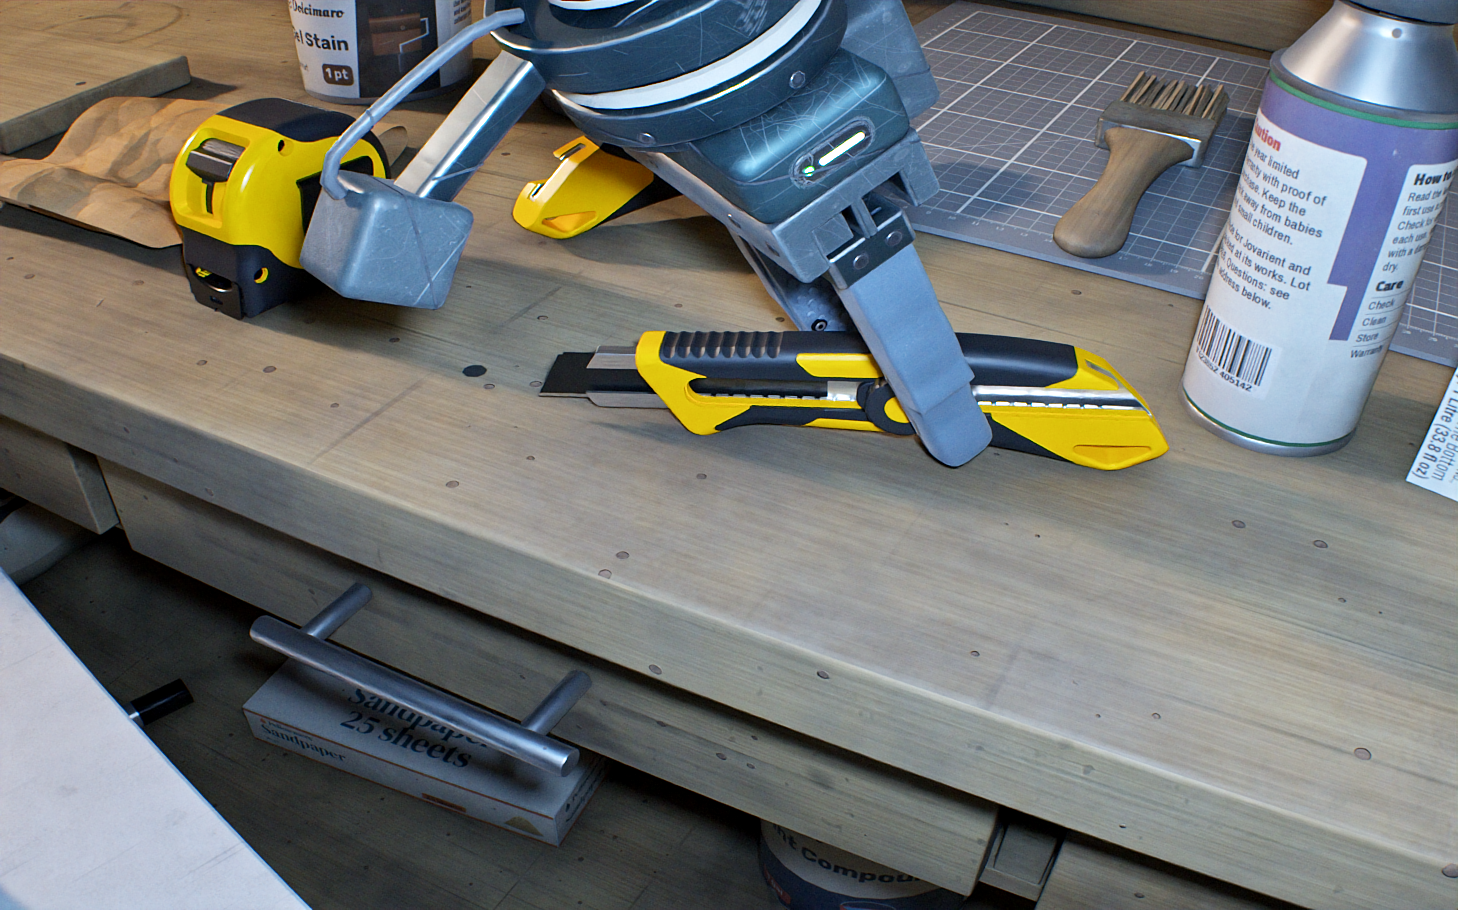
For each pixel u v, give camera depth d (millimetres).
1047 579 338
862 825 442
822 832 456
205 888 429
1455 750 289
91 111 571
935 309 307
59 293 455
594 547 344
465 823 1034
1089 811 304
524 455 377
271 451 376
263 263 426
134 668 1159
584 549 343
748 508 360
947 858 431
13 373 424
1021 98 640
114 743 482
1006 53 704
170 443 398
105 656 1170
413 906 964
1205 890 382
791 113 246
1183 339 446
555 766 426
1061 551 348
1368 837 269
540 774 1021
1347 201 330
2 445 584
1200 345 395
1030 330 447
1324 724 296
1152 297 472
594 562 339
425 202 240
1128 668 311
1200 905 387
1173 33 775
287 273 437
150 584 1258
